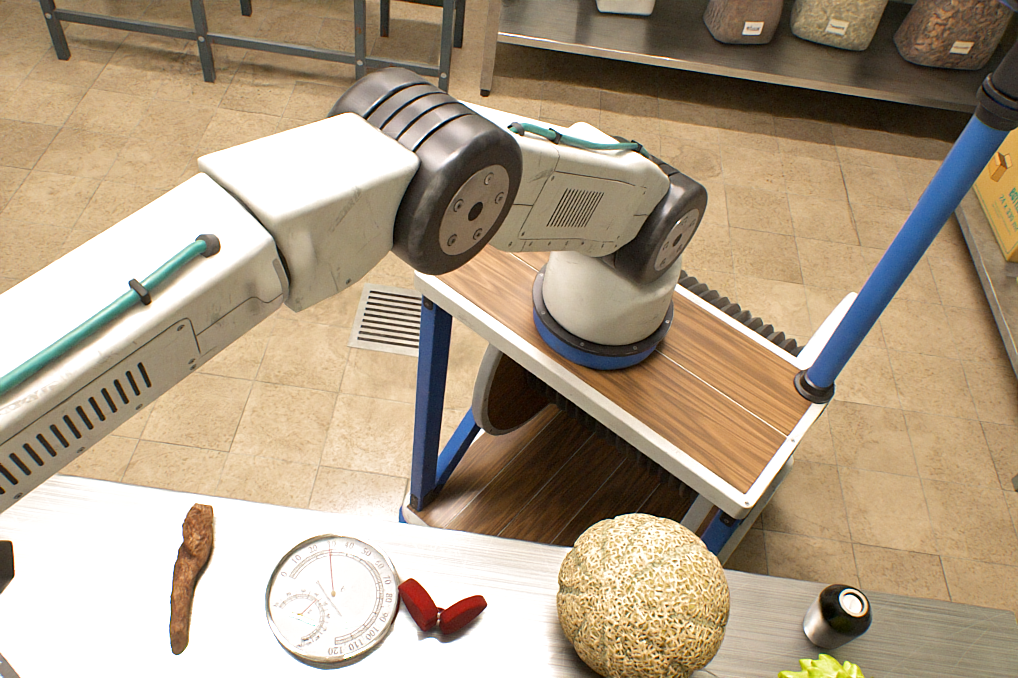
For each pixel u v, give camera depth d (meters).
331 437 1.915
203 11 2.526
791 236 2.517
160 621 0.775
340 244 0.496
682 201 0.881
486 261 1.146
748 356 1.086
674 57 2.631
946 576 1.852
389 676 0.765
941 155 2.860
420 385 1.341
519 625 0.807
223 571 0.811
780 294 2.356
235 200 0.448
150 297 0.412
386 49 2.920
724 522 1.020
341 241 0.495
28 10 2.849
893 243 0.875
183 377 0.471
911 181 2.750
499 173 0.554
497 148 0.535
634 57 2.631
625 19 2.746
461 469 1.719
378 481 1.857
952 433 2.107
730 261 2.421
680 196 0.882
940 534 1.918
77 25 2.823
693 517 1.249
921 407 2.150
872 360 2.235
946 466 2.041
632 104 2.863
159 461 1.833
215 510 0.850
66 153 2.421
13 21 2.800
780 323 2.286
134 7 2.925
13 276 2.116
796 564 1.833
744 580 0.861
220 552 0.823
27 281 0.410
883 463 2.027
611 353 1.014
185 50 2.796
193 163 2.450
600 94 2.881
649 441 0.991
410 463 1.894
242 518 0.847
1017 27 2.971
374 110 0.539
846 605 0.782
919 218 0.834
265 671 0.757
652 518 0.763
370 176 0.487
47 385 0.387
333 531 0.849
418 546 0.848
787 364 1.084
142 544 0.820
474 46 2.989
